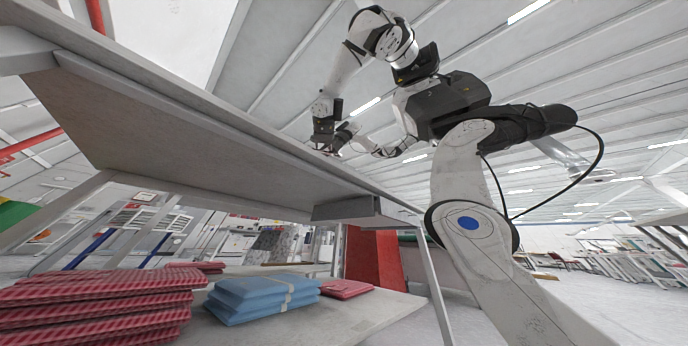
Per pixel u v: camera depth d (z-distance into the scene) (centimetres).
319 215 87.7
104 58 23.6
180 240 229.9
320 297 69.3
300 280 66.1
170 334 34.6
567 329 18.6
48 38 21.5
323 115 49.8
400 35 34.5
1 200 51.6
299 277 72.4
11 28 19.9
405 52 42.3
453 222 27.2
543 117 37.4
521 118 39.2
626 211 321.4
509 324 19.8
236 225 304.6
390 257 153.4
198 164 55.9
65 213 84.5
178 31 53.8
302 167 50.0
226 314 45.0
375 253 142.5
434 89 55.3
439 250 178.9
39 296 27.5
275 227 214.5
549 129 38.0
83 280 33.2
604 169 530.9
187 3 48.6
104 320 30.6
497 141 40.2
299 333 40.5
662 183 925.4
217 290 55.5
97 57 23.5
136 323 31.9
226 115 33.1
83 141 45.8
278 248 189.4
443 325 69.1
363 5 339.9
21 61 20.1
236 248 448.6
